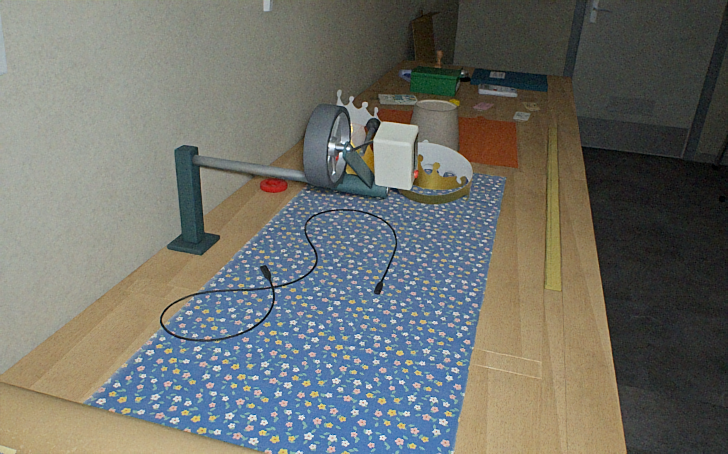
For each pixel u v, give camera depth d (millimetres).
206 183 1213
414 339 863
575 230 1220
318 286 980
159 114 1019
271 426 699
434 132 1573
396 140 863
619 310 2604
